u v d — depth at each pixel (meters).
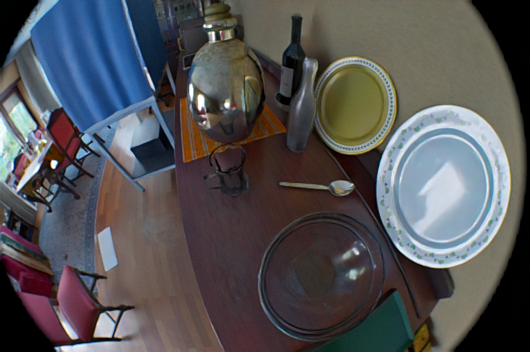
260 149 0.431
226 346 0.165
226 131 0.312
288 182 0.369
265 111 0.525
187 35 0.914
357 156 0.401
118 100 0.670
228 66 0.246
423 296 0.152
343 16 0.264
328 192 0.348
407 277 0.196
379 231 0.279
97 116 0.659
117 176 1.488
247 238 0.298
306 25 0.403
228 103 0.268
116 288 0.783
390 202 0.275
